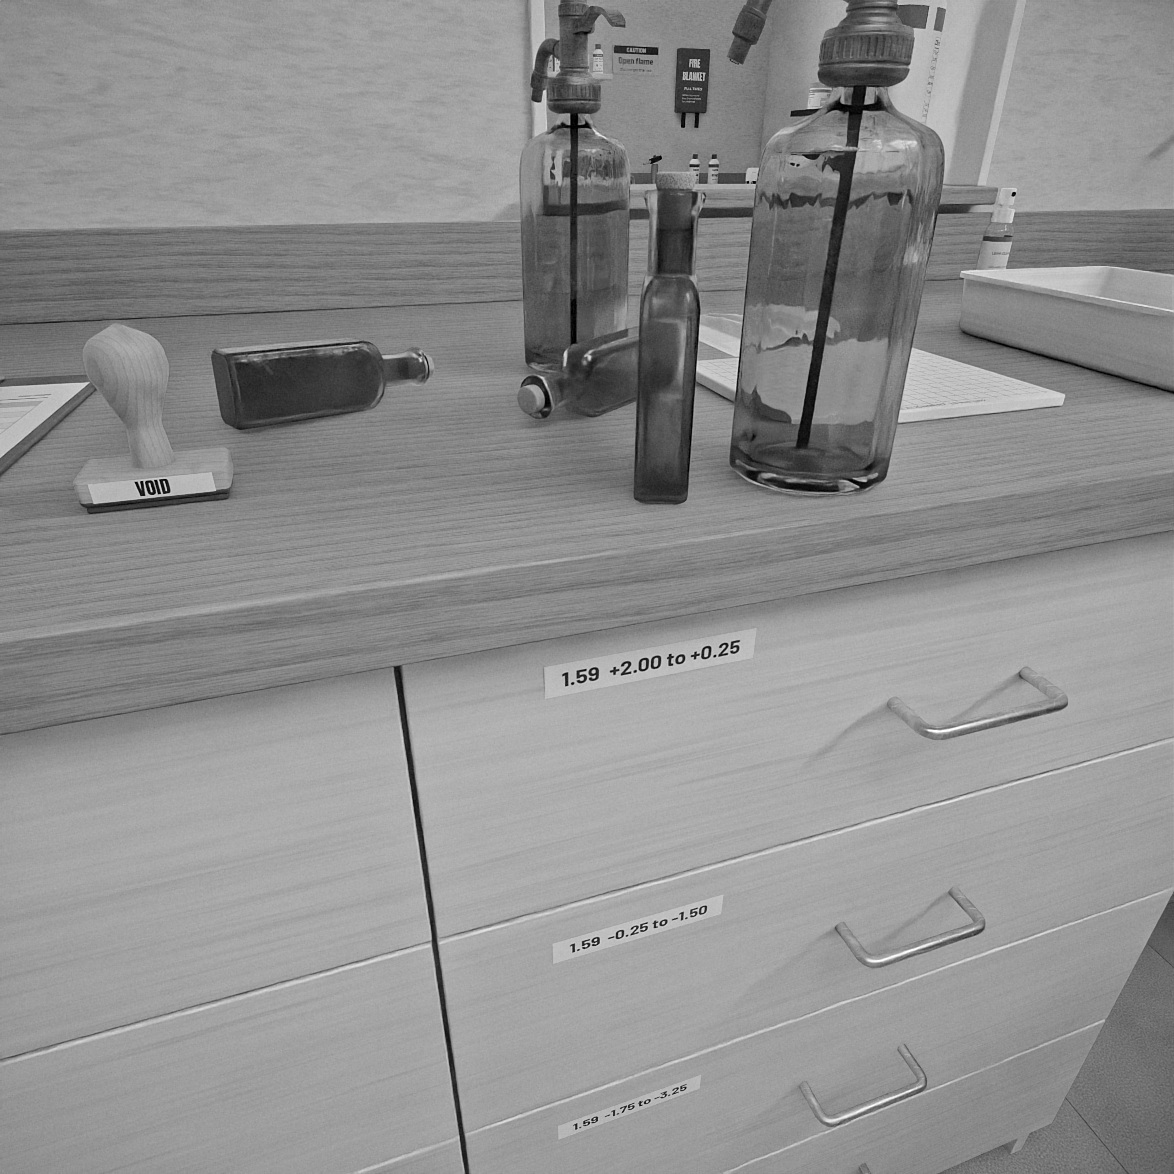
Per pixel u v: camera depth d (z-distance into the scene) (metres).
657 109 4.251
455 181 0.818
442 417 0.481
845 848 0.506
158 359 0.334
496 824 0.397
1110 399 0.524
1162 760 0.585
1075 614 0.470
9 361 0.606
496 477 0.391
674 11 4.062
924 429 0.464
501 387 0.544
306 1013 0.416
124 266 0.744
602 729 0.391
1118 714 0.536
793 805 0.468
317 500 0.364
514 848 0.409
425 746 0.361
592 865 0.435
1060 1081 0.829
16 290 0.726
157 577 0.296
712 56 4.217
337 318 0.774
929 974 0.623
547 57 0.533
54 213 0.725
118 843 0.332
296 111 0.748
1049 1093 0.835
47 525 0.338
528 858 0.416
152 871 0.344
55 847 0.324
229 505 0.358
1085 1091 1.011
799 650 0.410
